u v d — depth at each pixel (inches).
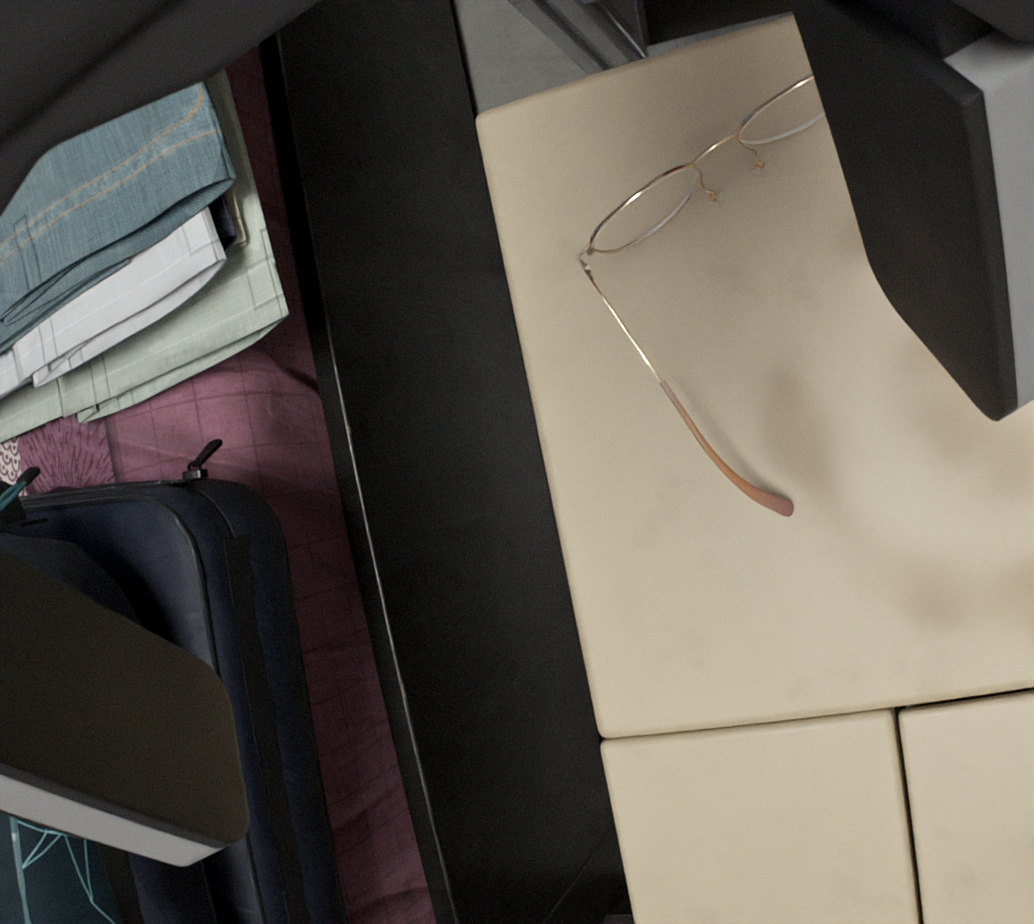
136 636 3.74
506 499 35.67
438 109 36.40
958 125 2.10
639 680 17.20
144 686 3.61
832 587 15.82
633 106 16.37
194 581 19.61
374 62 32.02
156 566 19.84
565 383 17.25
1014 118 2.09
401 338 30.45
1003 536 14.73
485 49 40.52
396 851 26.26
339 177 28.56
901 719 15.60
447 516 31.15
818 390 15.65
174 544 19.64
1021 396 2.96
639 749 17.30
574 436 17.28
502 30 40.16
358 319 28.20
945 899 15.47
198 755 3.68
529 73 39.89
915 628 15.36
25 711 2.94
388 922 25.17
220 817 3.58
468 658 30.66
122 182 20.55
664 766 17.15
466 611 31.14
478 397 35.03
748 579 16.34
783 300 15.74
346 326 27.51
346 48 30.31
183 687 3.85
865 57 2.39
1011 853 15.00
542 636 36.41
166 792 3.37
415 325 31.49
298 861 21.11
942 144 2.26
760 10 36.14
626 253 16.65
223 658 19.84
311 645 24.63
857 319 15.32
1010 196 2.28
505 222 17.42
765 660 16.33
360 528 26.84
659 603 16.95
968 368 3.09
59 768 2.94
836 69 2.65
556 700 36.51
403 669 26.97
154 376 22.84
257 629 20.84
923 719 15.44
